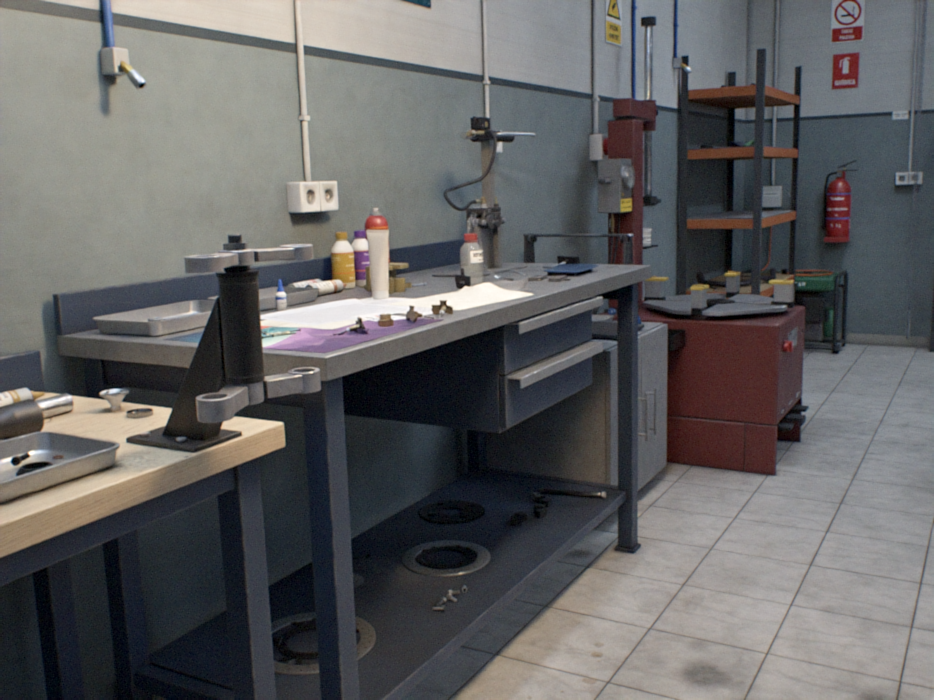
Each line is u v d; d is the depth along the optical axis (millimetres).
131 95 1956
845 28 6096
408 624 2100
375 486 2827
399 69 2803
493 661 2325
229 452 1391
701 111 5566
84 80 1855
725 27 5913
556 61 3761
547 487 3002
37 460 1319
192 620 2200
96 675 1968
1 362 1697
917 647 2330
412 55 2860
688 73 5023
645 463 3413
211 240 2179
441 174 3048
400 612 2159
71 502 1156
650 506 3384
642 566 2863
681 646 2371
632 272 2723
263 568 1518
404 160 2856
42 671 1854
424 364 2226
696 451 3814
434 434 3110
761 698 2126
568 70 3868
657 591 2688
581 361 2509
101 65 1884
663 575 2794
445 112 3047
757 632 2431
